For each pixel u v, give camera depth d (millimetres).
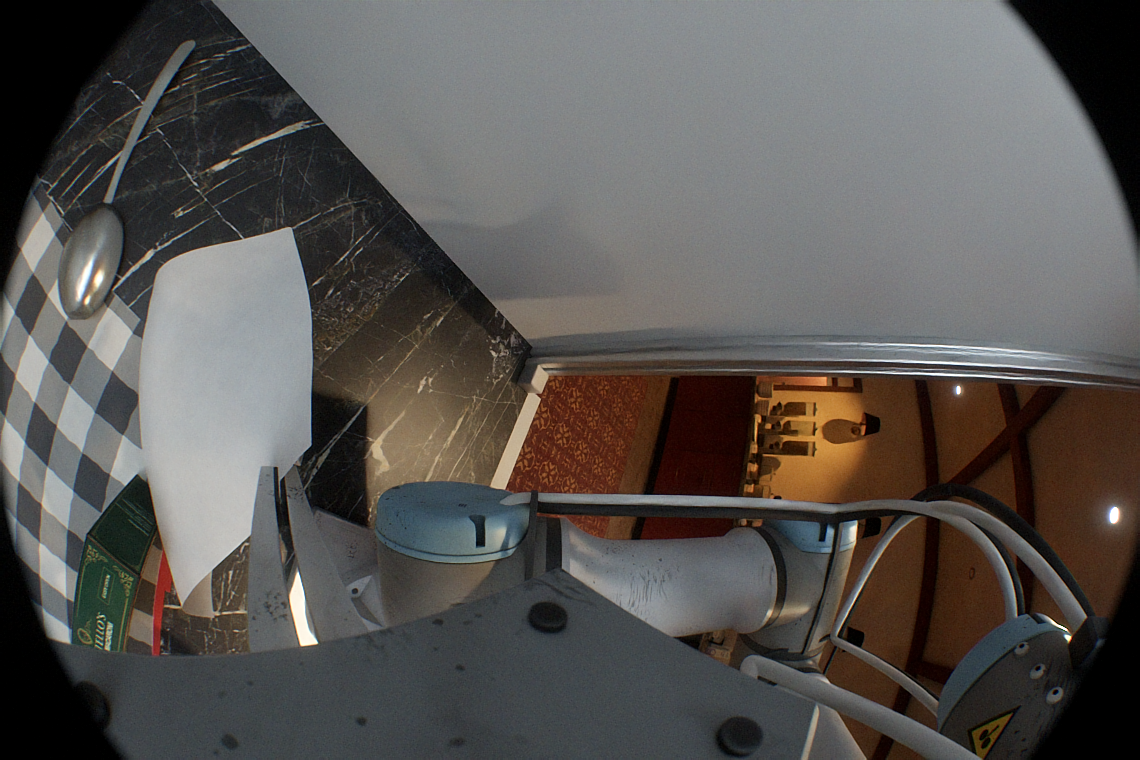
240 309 134
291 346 123
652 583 161
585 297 348
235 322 128
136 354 103
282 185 189
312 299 233
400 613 134
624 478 2654
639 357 367
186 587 84
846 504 159
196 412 106
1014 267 98
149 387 94
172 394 100
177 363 105
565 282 337
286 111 166
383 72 159
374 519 287
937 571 1551
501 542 150
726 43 108
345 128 209
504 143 211
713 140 166
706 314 309
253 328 129
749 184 183
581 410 2118
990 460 1086
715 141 166
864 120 107
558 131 193
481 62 152
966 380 181
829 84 101
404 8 110
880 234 162
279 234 179
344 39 126
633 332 374
